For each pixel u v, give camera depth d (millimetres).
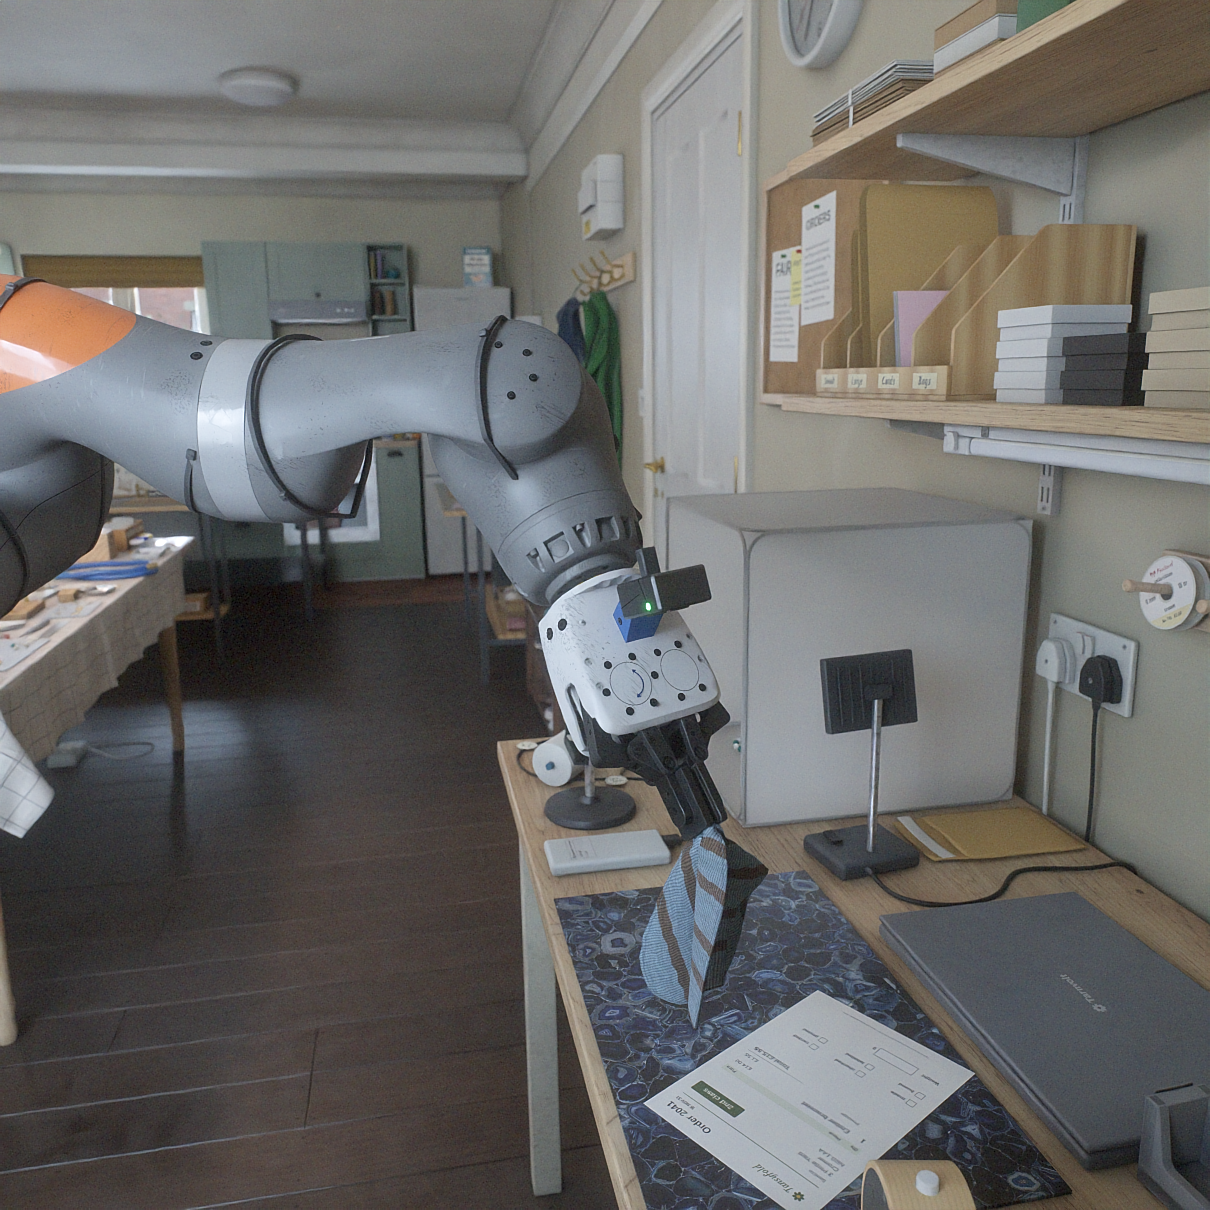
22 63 4244
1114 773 1144
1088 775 1189
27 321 691
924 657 1214
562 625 663
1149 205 1042
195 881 2684
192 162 5194
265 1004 2146
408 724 3882
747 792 1204
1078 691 1184
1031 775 1300
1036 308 897
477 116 5222
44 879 2708
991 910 980
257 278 6399
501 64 4368
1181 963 925
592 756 644
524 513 680
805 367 1907
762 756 1198
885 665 1089
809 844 1139
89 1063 1969
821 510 1310
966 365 1017
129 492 4729
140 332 717
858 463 1741
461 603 5972
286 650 4987
